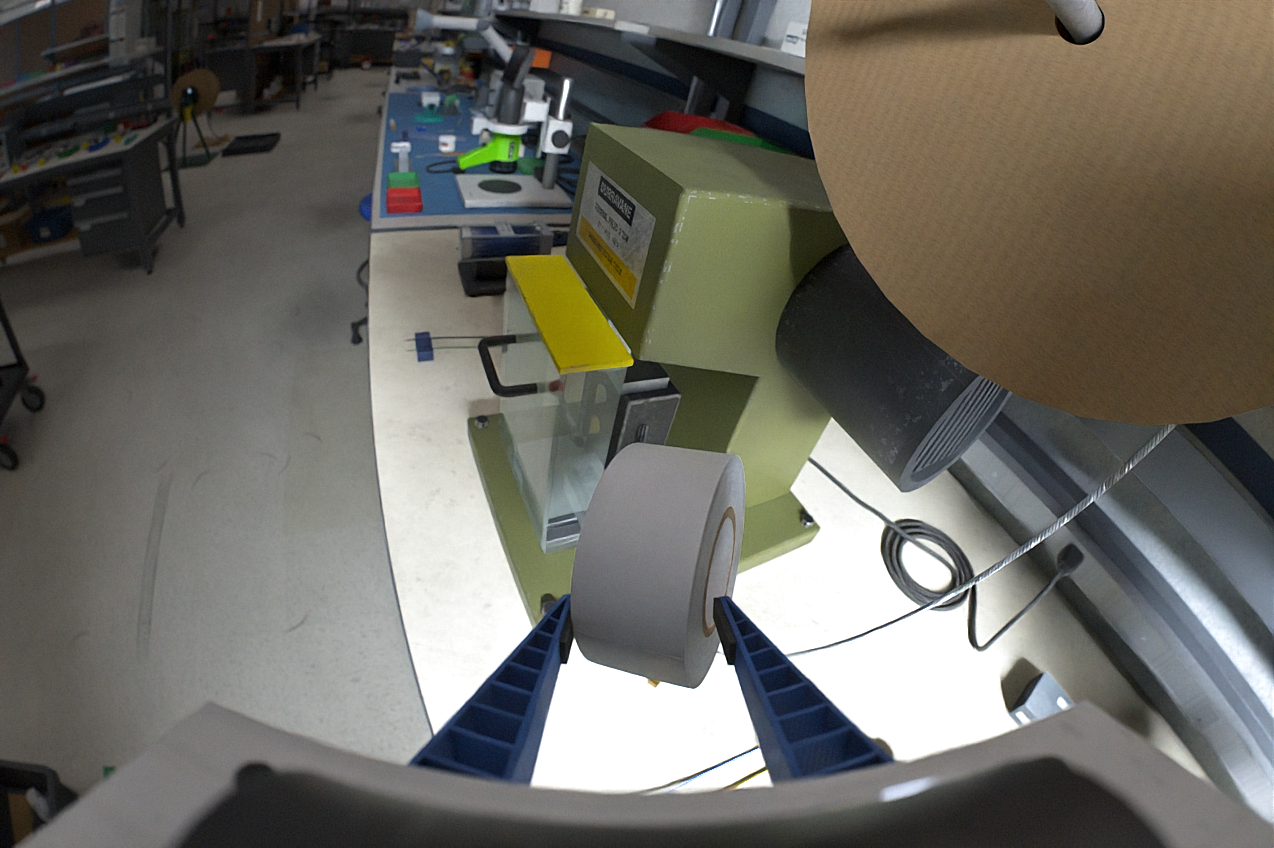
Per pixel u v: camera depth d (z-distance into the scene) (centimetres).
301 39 470.4
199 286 181.3
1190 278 11.0
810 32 23.2
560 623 13.1
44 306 124.1
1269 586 26.6
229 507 112.2
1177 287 11.5
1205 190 10.0
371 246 81.1
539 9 150.9
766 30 90.8
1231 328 9.9
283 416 146.1
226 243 216.0
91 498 86.5
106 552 79.1
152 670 66.1
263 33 416.5
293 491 126.3
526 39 226.6
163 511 99.3
